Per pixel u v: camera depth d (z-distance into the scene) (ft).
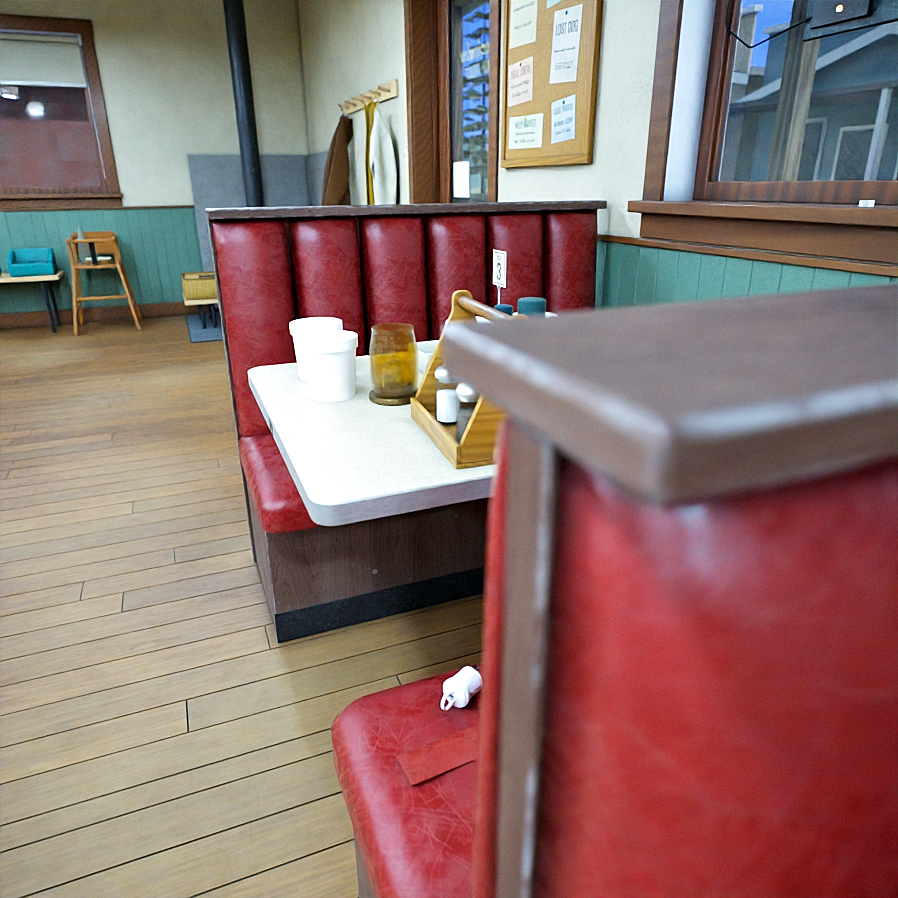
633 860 0.803
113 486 8.689
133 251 19.000
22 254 17.748
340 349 3.723
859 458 0.643
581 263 6.895
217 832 4.035
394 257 6.162
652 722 0.736
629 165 6.601
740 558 0.678
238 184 19.328
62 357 15.274
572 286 6.924
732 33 5.592
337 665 5.419
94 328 18.357
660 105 6.019
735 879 0.777
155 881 3.751
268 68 18.719
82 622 5.986
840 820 0.775
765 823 0.756
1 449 9.953
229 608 6.163
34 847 3.951
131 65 17.530
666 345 0.800
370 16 13.054
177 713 4.943
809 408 0.597
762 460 0.590
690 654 0.700
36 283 18.383
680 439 0.547
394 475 2.874
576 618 0.787
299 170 19.810
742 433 0.570
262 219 5.772
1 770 4.476
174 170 18.706
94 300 19.050
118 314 19.372
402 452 3.118
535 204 6.554
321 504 2.641
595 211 6.962
